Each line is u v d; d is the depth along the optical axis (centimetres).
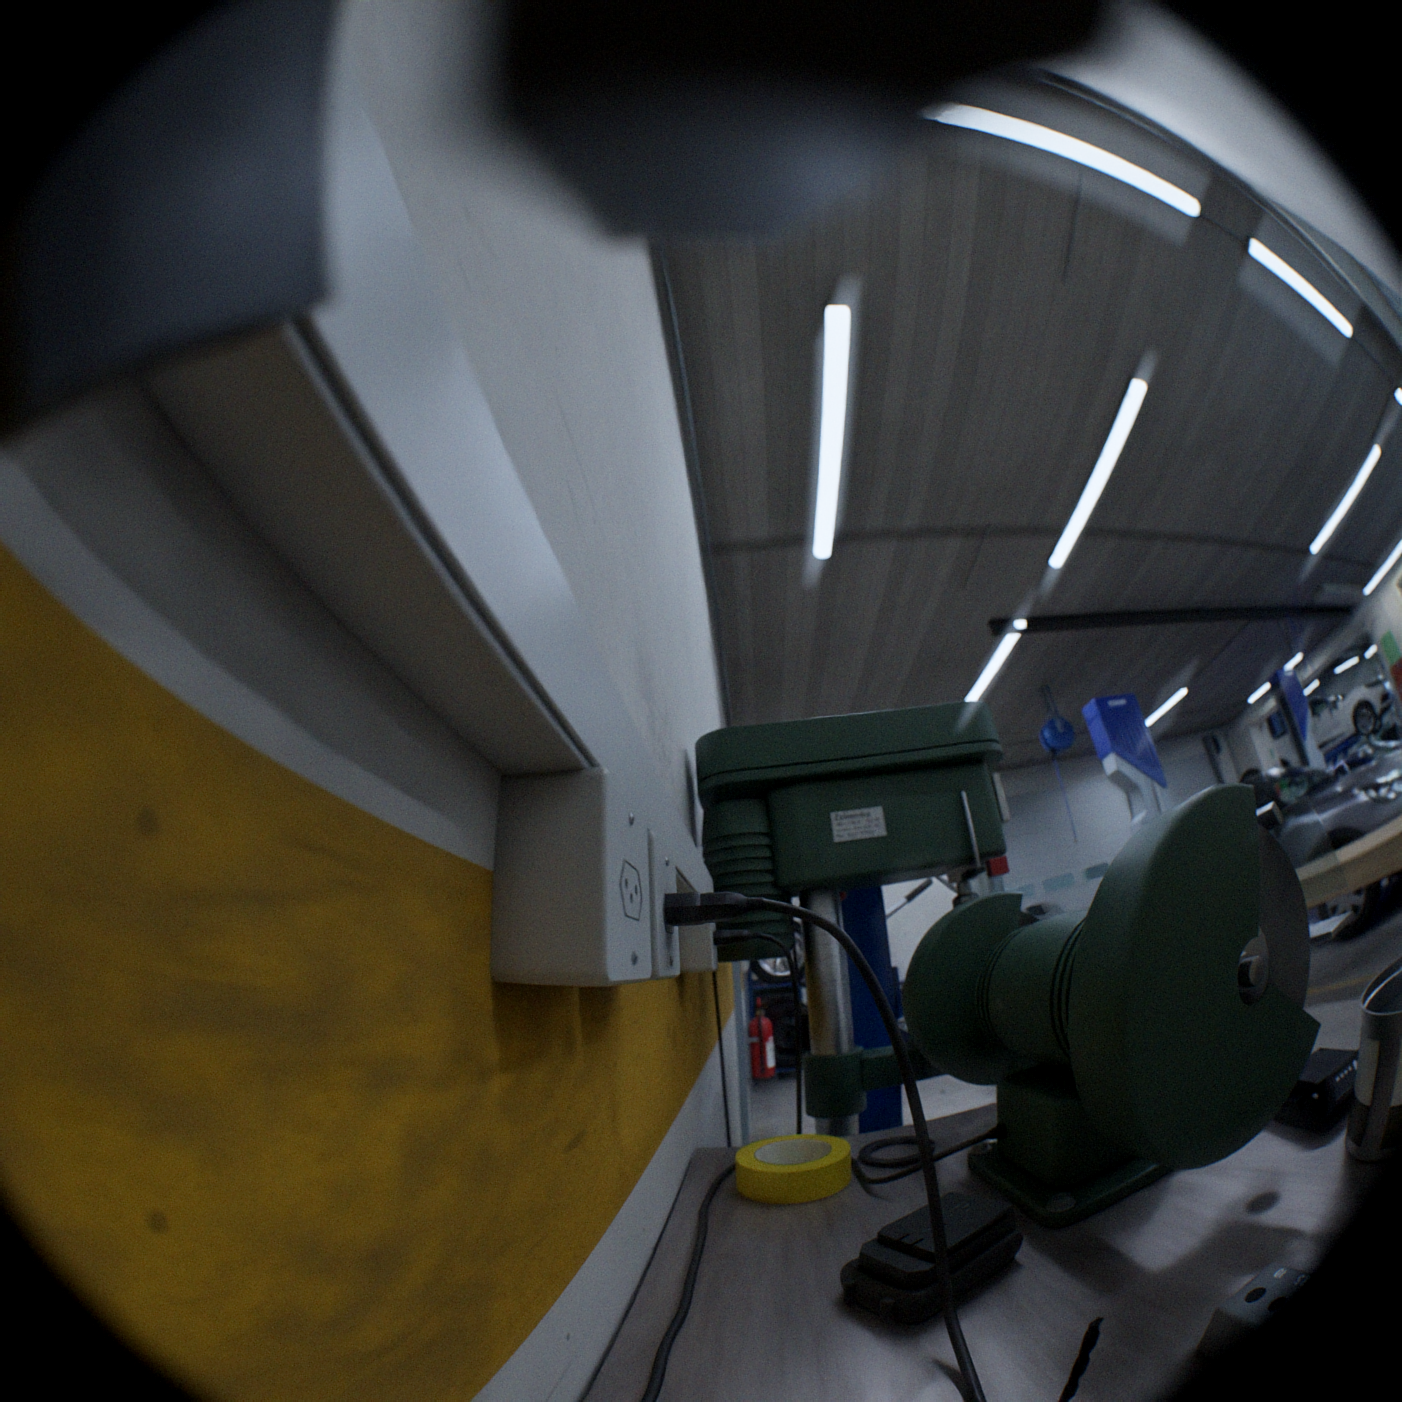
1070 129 70.6
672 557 110.2
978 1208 19.2
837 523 292.4
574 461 35.8
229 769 7.5
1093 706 360.3
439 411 9.6
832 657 422.2
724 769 88.2
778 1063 385.0
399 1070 10.5
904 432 232.8
